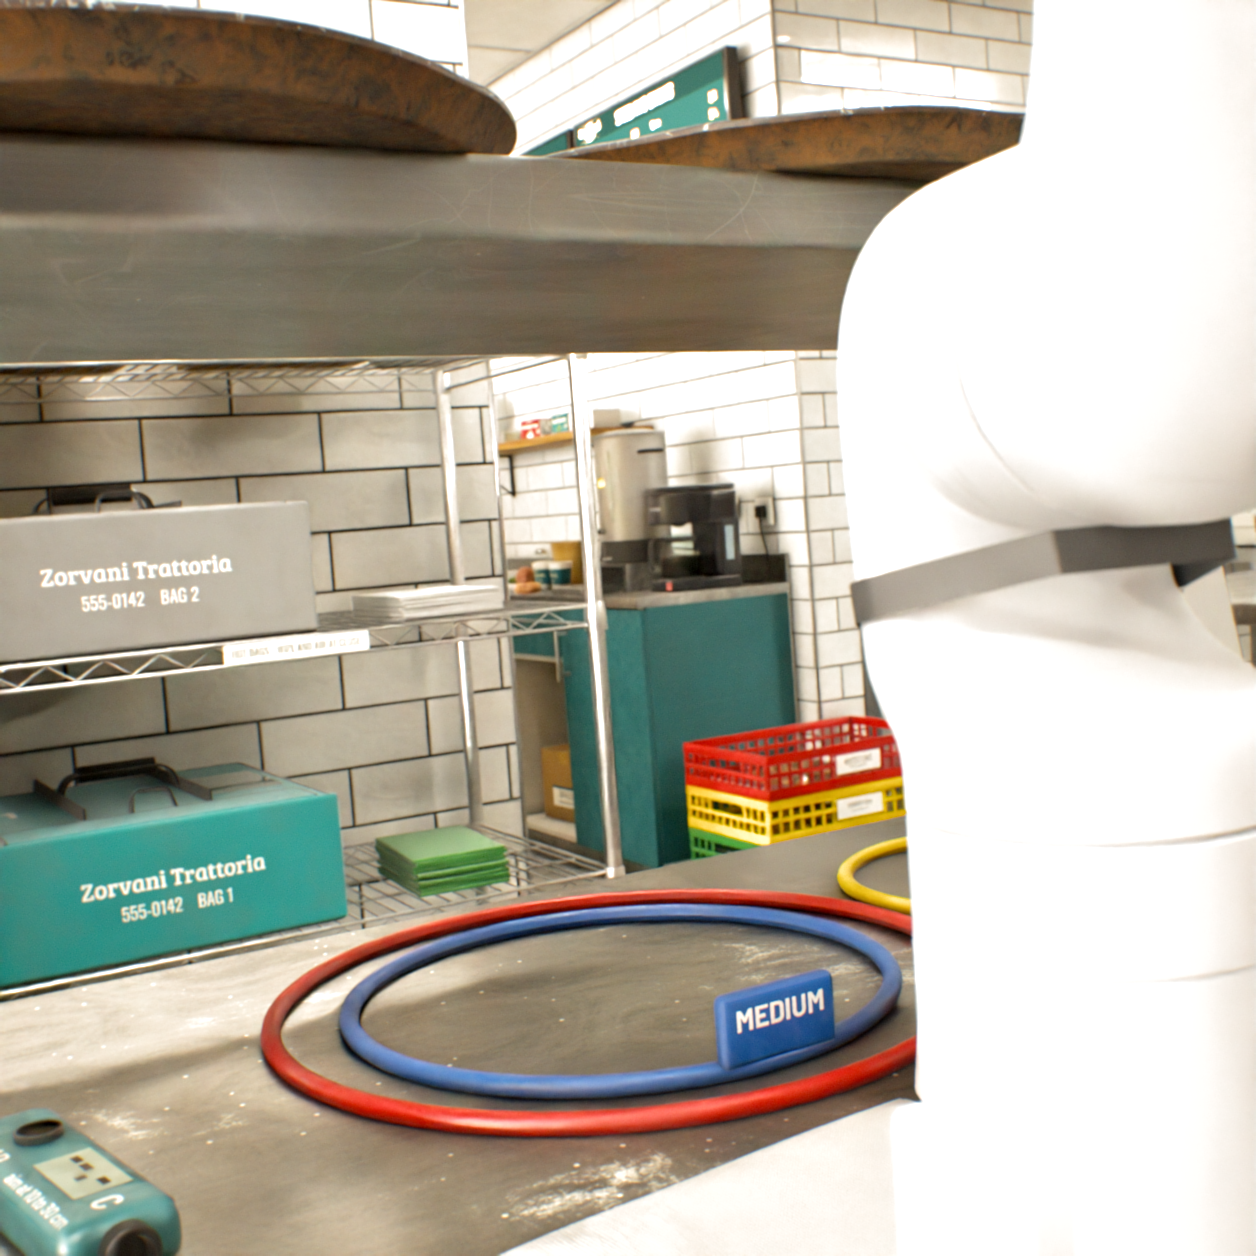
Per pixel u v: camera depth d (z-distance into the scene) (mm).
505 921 964
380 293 697
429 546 2717
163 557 1955
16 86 453
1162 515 318
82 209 506
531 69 5769
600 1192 568
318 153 547
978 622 364
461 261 627
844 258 692
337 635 2065
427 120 540
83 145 506
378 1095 656
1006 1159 343
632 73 5156
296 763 2601
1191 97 302
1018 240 308
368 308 741
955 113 645
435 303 742
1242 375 306
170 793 2049
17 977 1871
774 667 4630
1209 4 304
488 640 2777
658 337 962
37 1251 521
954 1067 355
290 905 2051
